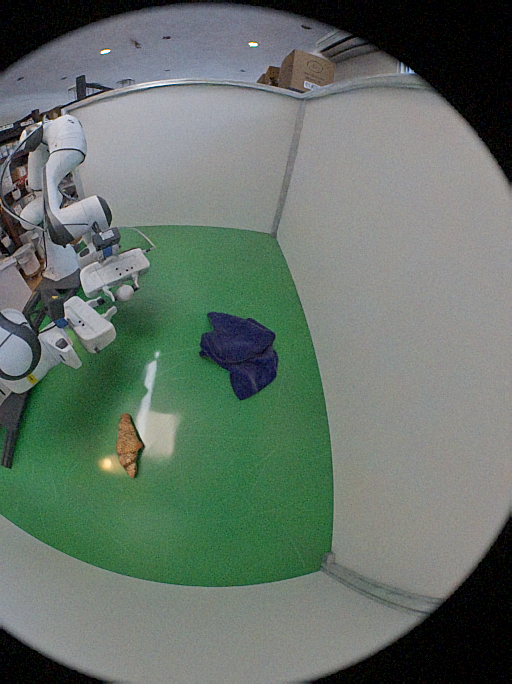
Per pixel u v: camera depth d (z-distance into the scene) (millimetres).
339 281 489
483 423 74
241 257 903
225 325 628
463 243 100
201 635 95
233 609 173
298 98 364
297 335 667
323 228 545
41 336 336
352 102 165
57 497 350
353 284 426
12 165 1257
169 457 449
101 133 543
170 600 197
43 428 446
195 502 393
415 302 232
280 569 286
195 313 695
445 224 124
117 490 391
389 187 223
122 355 593
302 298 745
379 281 328
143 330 647
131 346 612
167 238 982
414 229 199
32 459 390
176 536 342
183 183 853
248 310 715
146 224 1071
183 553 318
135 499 385
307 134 476
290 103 404
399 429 249
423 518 116
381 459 274
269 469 440
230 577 281
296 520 363
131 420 492
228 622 132
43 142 231
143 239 978
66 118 200
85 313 422
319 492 399
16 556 139
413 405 226
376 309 345
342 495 356
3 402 430
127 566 279
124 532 333
